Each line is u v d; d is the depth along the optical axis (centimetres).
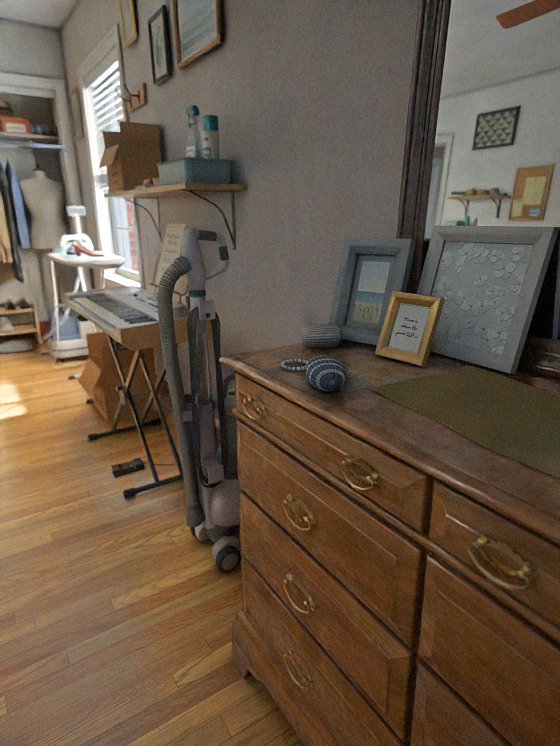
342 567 78.3
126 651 132.6
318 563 87.3
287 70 150.8
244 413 100.8
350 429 69.4
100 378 274.1
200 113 203.6
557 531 46.2
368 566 72.5
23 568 164.0
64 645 134.8
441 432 65.6
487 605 56.1
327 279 151.5
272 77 157.8
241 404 100.2
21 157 437.6
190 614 144.2
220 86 186.2
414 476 62.2
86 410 295.2
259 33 159.7
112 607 147.2
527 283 86.7
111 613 145.0
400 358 96.1
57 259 303.9
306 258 158.8
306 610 91.0
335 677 87.4
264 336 190.5
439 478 56.9
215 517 159.2
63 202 428.2
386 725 77.9
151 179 218.2
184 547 172.9
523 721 53.8
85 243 353.4
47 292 475.9
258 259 184.4
